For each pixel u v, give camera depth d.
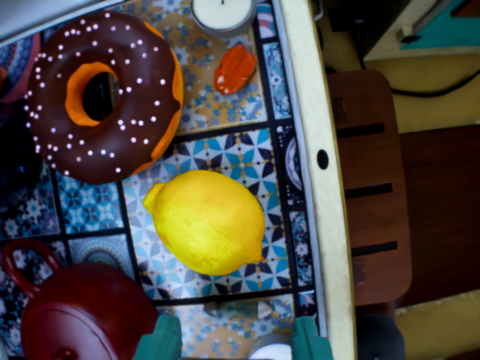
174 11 0.231
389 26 0.694
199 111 0.235
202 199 0.191
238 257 0.193
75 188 0.250
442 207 1.022
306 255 0.234
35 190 0.255
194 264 0.197
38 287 0.214
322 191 0.215
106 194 0.247
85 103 0.244
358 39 0.995
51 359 0.193
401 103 1.013
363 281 0.521
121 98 0.198
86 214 0.251
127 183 0.245
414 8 0.577
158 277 0.248
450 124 0.998
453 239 1.025
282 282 0.238
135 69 0.196
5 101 0.252
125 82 0.196
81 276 0.222
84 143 0.203
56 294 0.206
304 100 0.212
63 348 0.202
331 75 0.504
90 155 0.203
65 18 0.245
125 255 0.249
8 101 0.252
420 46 0.790
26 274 0.262
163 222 0.198
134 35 0.198
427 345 1.061
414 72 0.999
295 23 0.208
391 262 0.516
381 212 0.512
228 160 0.235
